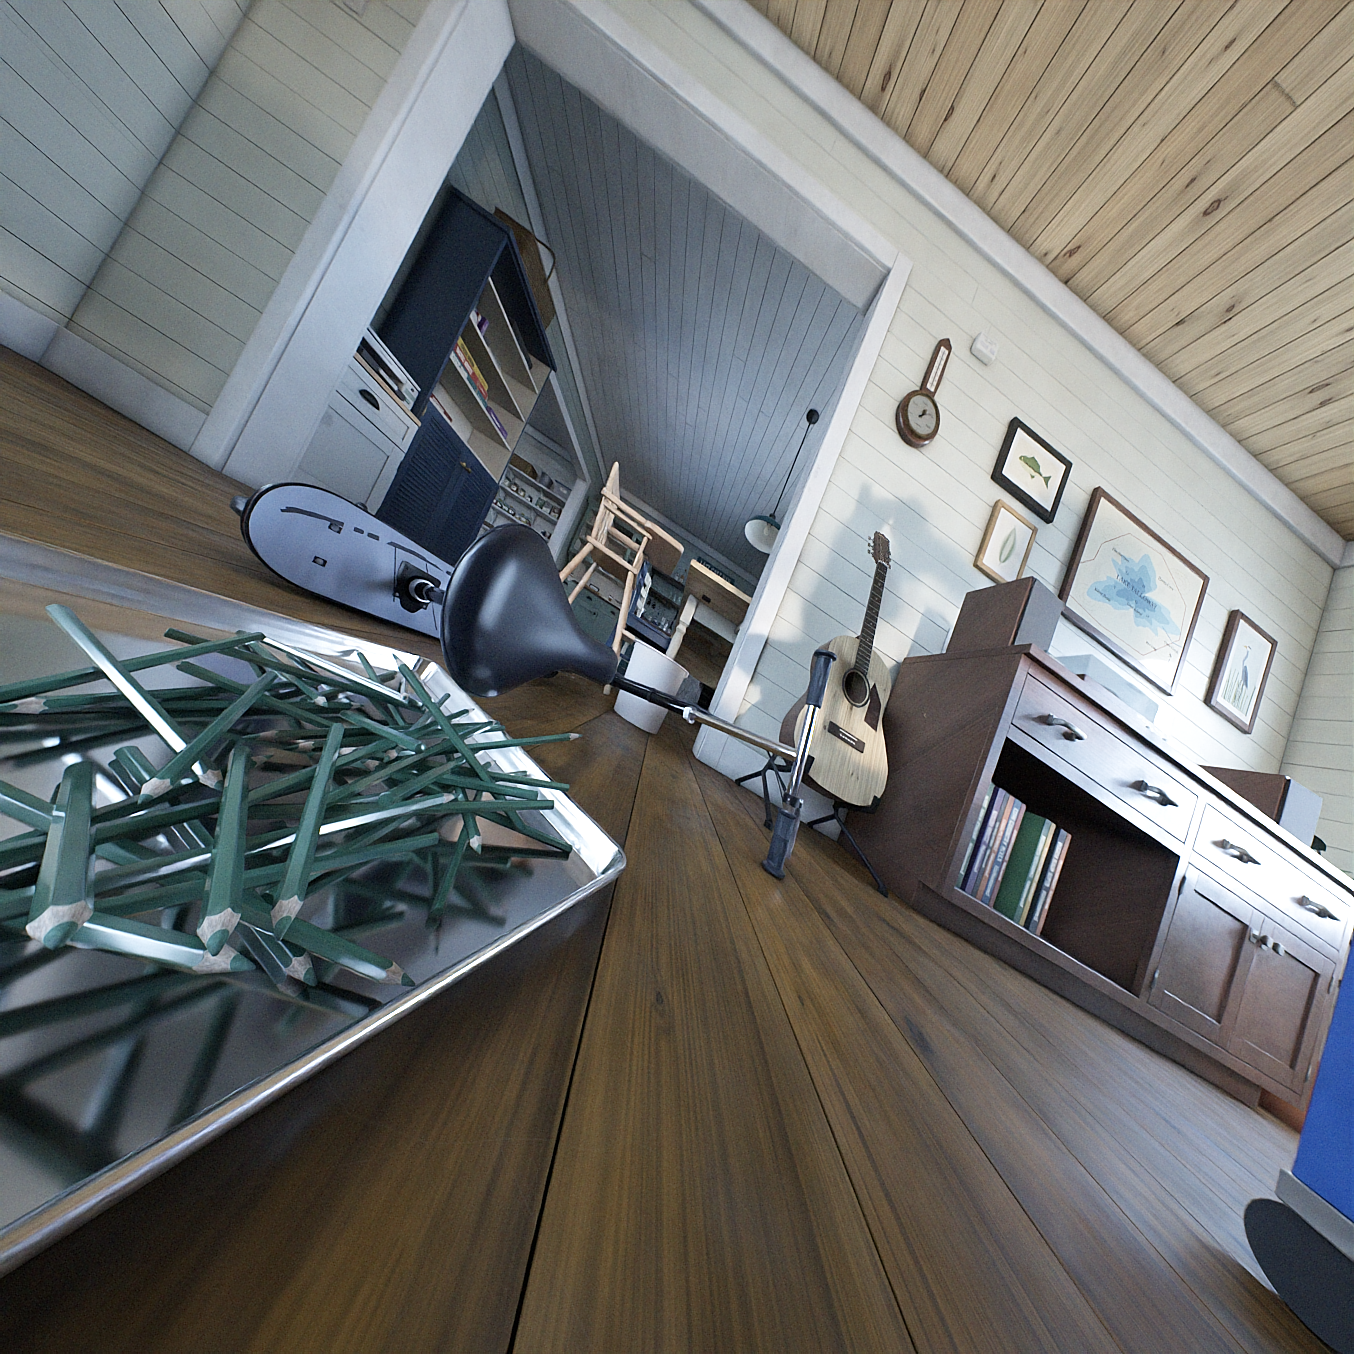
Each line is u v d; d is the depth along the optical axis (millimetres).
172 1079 87
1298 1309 249
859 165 1354
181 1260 69
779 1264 120
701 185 1433
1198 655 1545
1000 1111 279
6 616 180
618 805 423
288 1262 75
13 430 421
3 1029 80
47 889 71
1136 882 996
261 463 1129
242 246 1067
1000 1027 457
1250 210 1119
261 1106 78
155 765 154
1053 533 1449
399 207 1209
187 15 994
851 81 1309
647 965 213
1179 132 1076
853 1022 279
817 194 1306
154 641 226
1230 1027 948
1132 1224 242
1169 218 1205
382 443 1623
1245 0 895
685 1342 94
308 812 132
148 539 359
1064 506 1459
